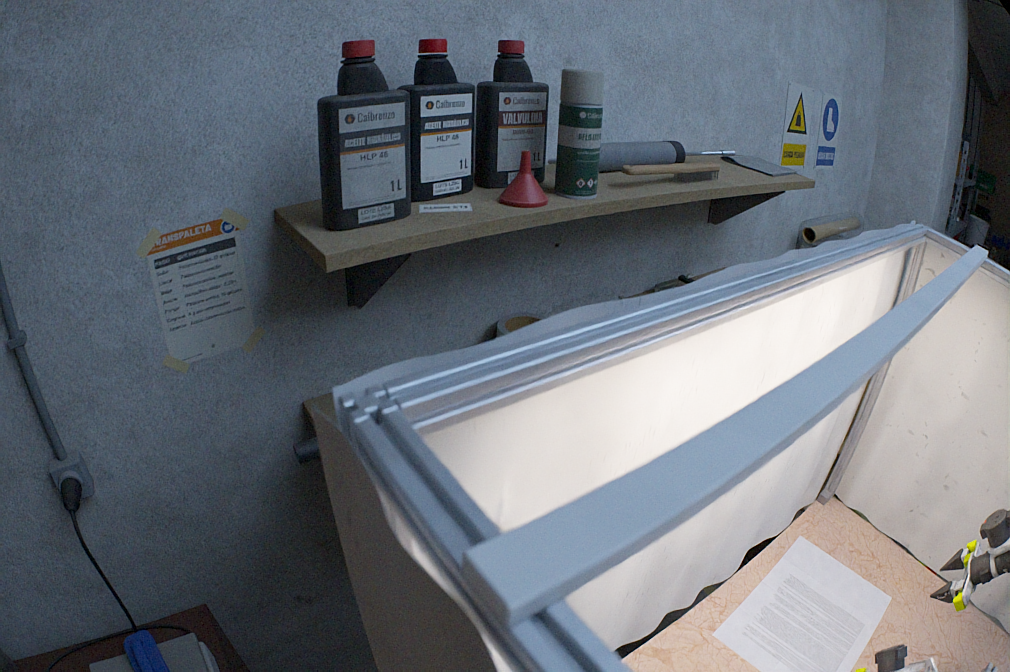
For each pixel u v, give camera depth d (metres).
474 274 1.038
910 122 1.801
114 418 0.726
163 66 0.556
